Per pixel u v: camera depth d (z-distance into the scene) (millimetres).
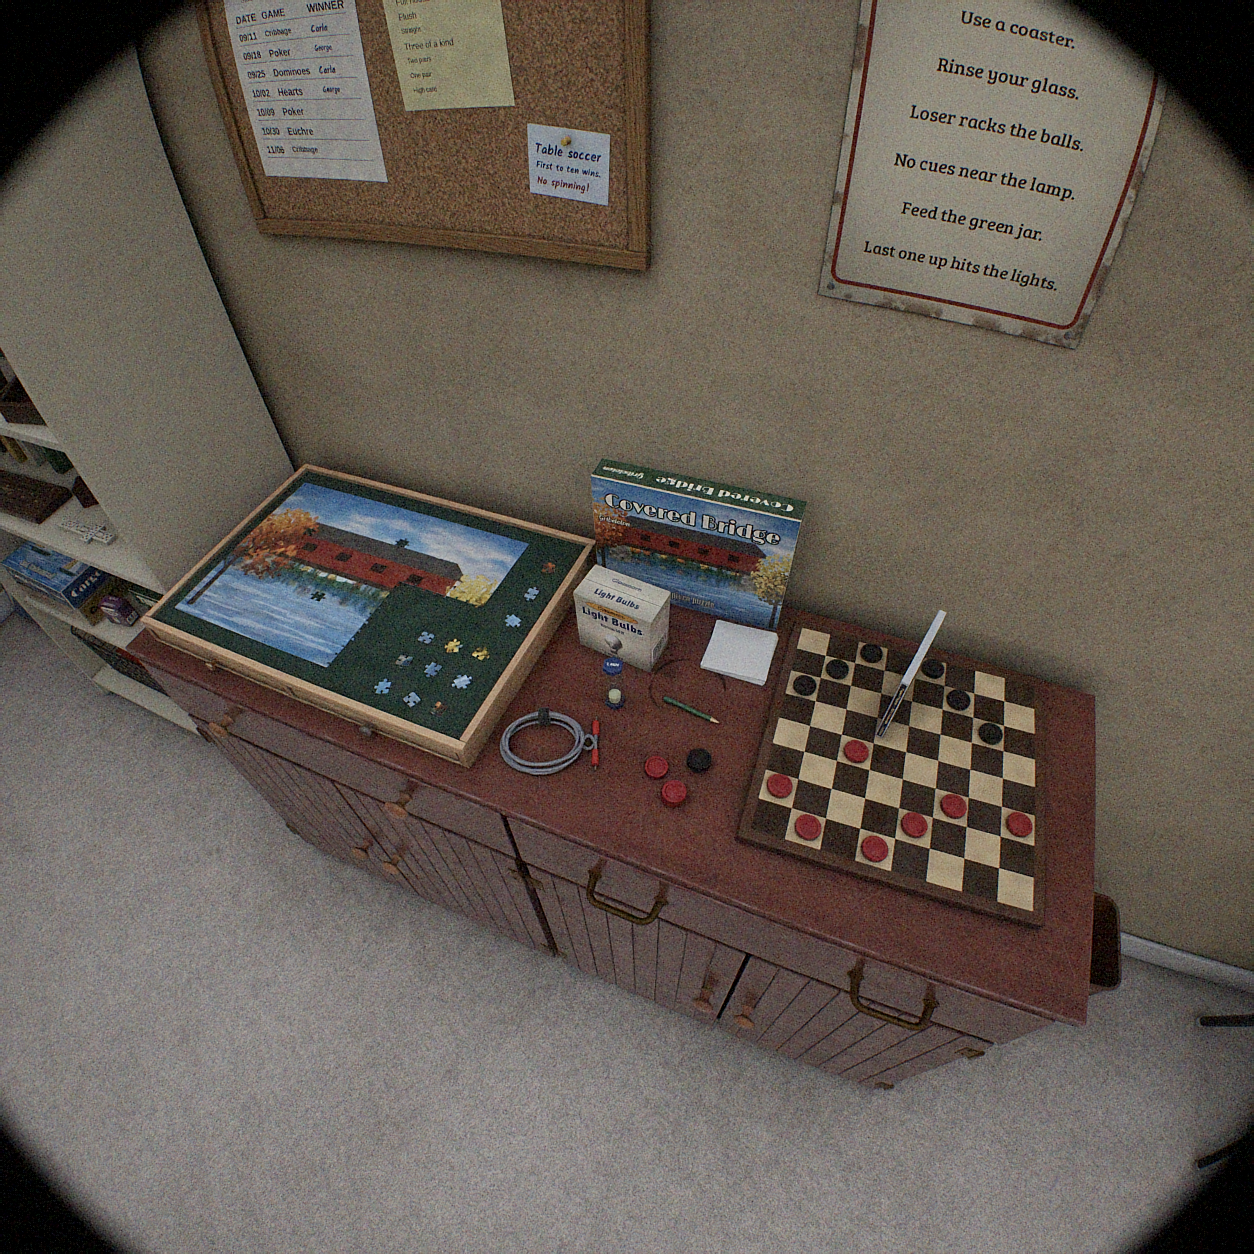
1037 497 804
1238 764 961
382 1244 1180
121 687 1933
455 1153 1288
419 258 894
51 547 1278
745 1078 1369
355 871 1669
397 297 956
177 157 896
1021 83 512
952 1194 1210
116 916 1587
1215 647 840
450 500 1252
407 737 928
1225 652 838
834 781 876
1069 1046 1367
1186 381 635
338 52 698
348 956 1539
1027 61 496
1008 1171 1226
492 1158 1283
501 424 1065
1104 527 793
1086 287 614
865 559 981
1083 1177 1200
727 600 1045
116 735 1930
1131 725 1000
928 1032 885
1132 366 650
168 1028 1426
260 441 1244
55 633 1805
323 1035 1429
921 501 876
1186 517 737
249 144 831
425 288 927
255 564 1112
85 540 1260
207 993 1479
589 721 961
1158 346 624
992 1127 1281
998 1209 1183
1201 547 754
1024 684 964
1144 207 542
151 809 1777
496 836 962
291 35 695
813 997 952
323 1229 1191
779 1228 1194
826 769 887
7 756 1883
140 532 1063
